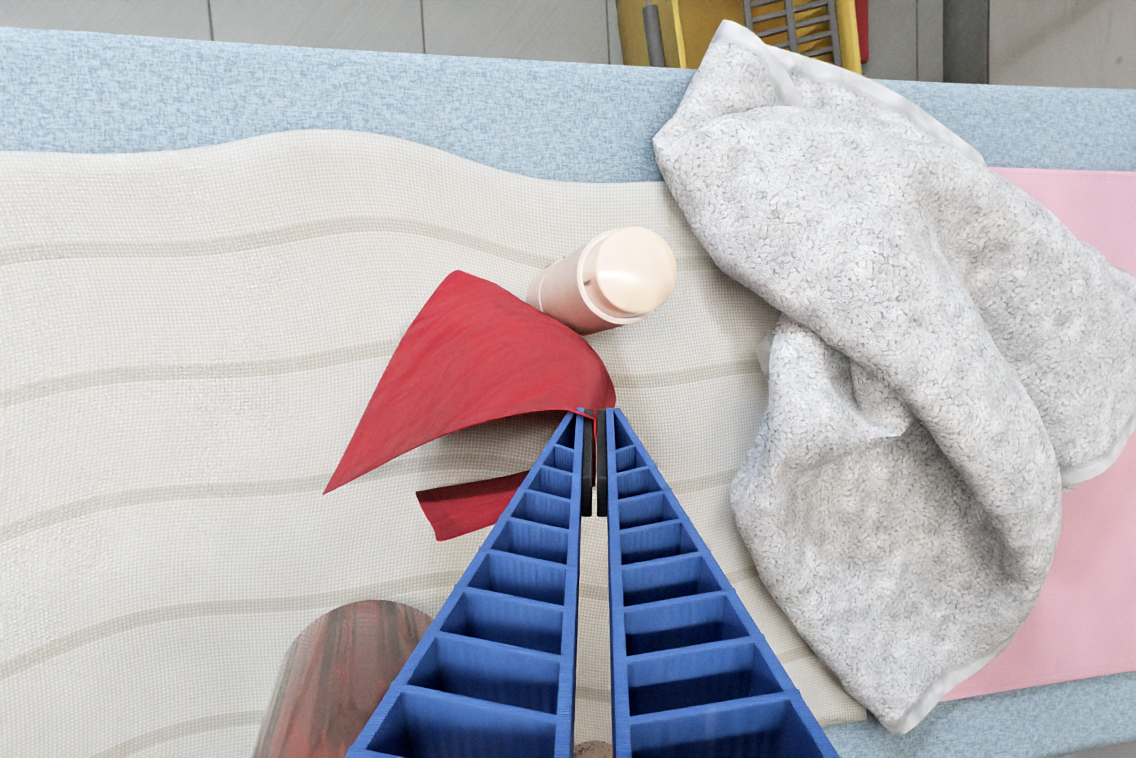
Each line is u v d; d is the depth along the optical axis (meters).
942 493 0.367
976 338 0.311
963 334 0.308
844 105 0.359
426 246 0.315
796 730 0.083
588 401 0.179
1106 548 0.420
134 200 0.284
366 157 0.305
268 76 0.296
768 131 0.307
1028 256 0.328
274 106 0.297
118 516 0.290
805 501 0.350
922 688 0.383
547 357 0.211
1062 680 0.418
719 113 0.325
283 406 0.304
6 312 0.276
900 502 0.366
